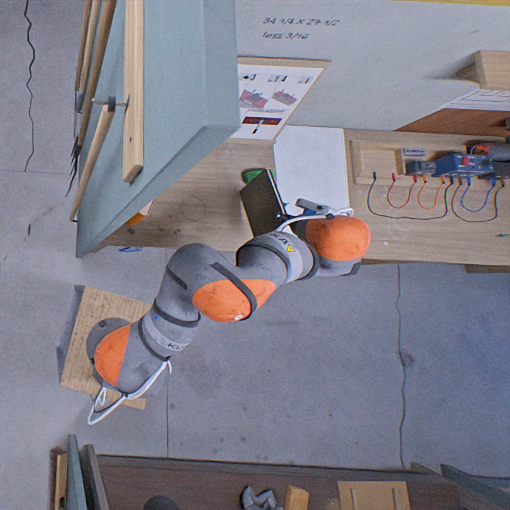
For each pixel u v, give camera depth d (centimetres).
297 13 93.3
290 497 178.5
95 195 132.8
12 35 259.0
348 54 108.0
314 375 216.0
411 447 208.7
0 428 210.7
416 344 219.3
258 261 85.1
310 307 223.4
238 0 90.2
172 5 49.1
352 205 147.5
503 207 147.3
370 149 150.0
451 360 217.6
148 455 207.9
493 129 148.9
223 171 150.2
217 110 36.7
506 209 147.1
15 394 214.1
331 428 210.6
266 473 185.5
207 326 221.3
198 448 208.6
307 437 209.7
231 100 36.9
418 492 182.1
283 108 123.0
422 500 181.4
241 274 82.4
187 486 182.7
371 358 217.8
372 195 148.2
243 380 215.5
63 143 243.6
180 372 216.3
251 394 214.0
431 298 224.4
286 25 97.7
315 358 217.8
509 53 102.5
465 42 100.4
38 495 204.2
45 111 248.0
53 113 247.7
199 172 150.1
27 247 230.4
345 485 182.4
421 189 146.3
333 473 188.9
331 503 181.2
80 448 208.7
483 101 128.5
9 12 262.5
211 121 36.4
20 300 224.3
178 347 94.8
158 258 229.1
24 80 252.3
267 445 208.9
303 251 86.3
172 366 217.0
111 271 227.6
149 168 57.1
